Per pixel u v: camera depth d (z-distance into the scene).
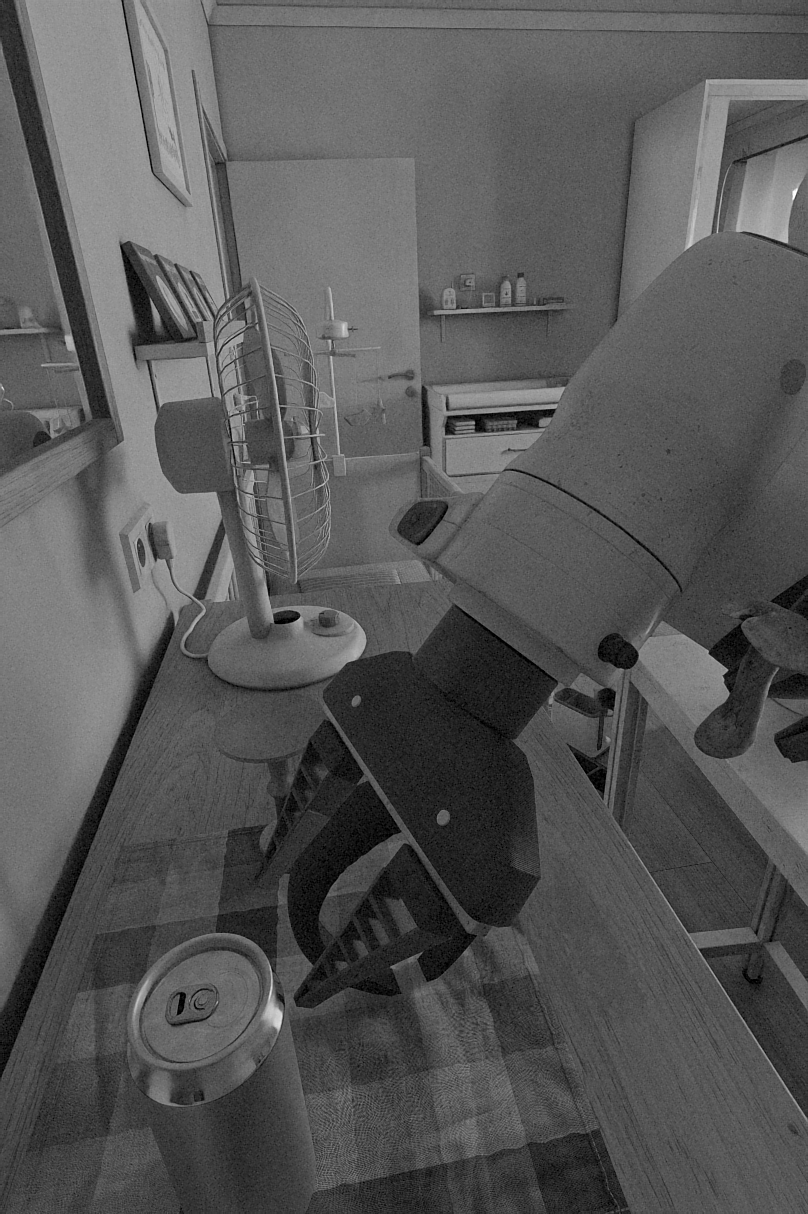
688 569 0.232
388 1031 0.403
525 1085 0.371
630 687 1.004
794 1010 1.310
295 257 3.099
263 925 0.477
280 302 0.654
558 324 3.595
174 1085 0.243
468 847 0.214
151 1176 0.339
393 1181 0.333
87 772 0.617
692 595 0.296
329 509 0.700
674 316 0.223
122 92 1.063
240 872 0.524
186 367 1.392
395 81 3.016
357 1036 0.401
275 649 0.818
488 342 3.575
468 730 0.238
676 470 0.219
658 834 1.759
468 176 3.225
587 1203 0.321
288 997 0.426
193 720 0.729
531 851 0.214
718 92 2.702
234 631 0.878
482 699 0.237
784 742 0.183
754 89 2.719
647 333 0.227
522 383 3.572
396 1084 0.375
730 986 1.361
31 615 0.534
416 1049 0.392
